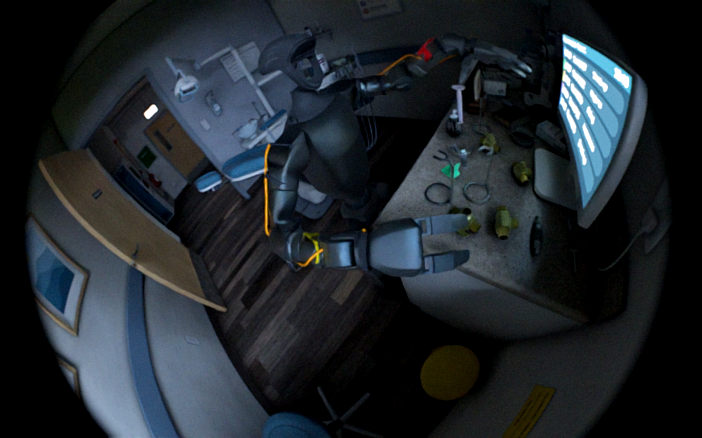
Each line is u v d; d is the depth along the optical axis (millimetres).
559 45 269
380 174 1881
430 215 410
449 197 412
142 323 630
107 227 675
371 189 720
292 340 1210
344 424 685
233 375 974
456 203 402
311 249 332
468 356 566
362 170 579
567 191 278
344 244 297
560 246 247
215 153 1955
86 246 475
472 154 465
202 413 464
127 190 2285
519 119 442
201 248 2292
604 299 118
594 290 157
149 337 618
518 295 263
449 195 421
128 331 475
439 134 557
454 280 422
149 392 301
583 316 151
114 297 543
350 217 705
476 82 470
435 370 579
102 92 552
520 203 337
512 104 515
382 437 599
